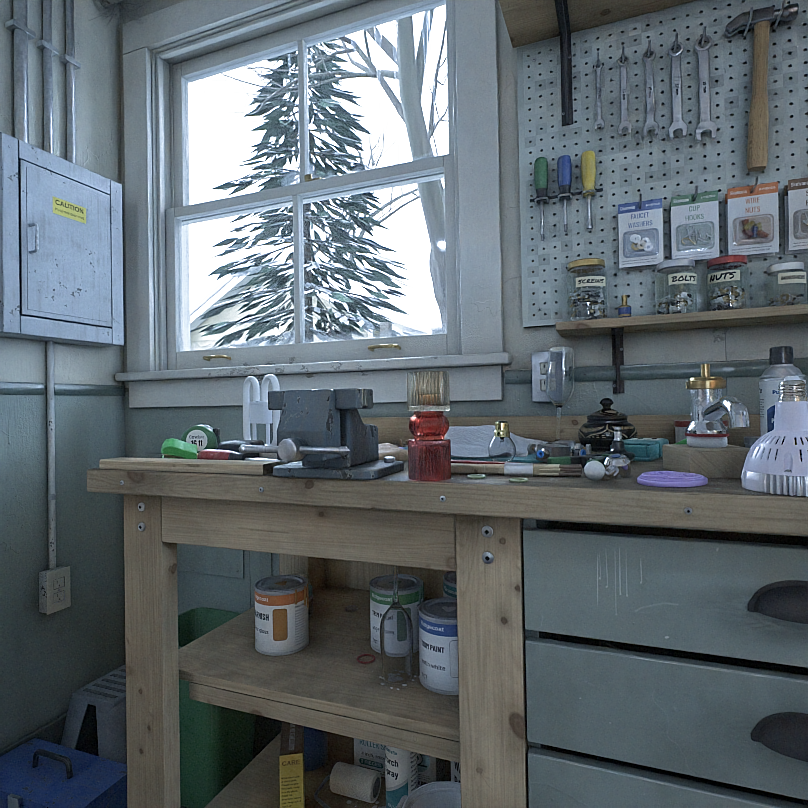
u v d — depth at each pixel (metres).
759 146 1.066
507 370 1.315
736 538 1.058
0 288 1.357
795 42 1.085
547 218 1.264
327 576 1.473
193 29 1.664
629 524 0.622
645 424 1.186
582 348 1.256
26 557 1.487
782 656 0.607
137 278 1.747
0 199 1.358
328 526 0.824
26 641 1.482
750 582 0.619
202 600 1.668
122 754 1.459
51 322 1.470
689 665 0.642
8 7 1.474
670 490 0.612
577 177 1.261
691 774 0.640
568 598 0.693
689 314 1.053
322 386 1.493
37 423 1.523
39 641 1.515
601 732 0.677
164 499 0.945
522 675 0.714
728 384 1.146
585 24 1.216
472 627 0.739
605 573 0.676
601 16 1.192
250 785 1.217
